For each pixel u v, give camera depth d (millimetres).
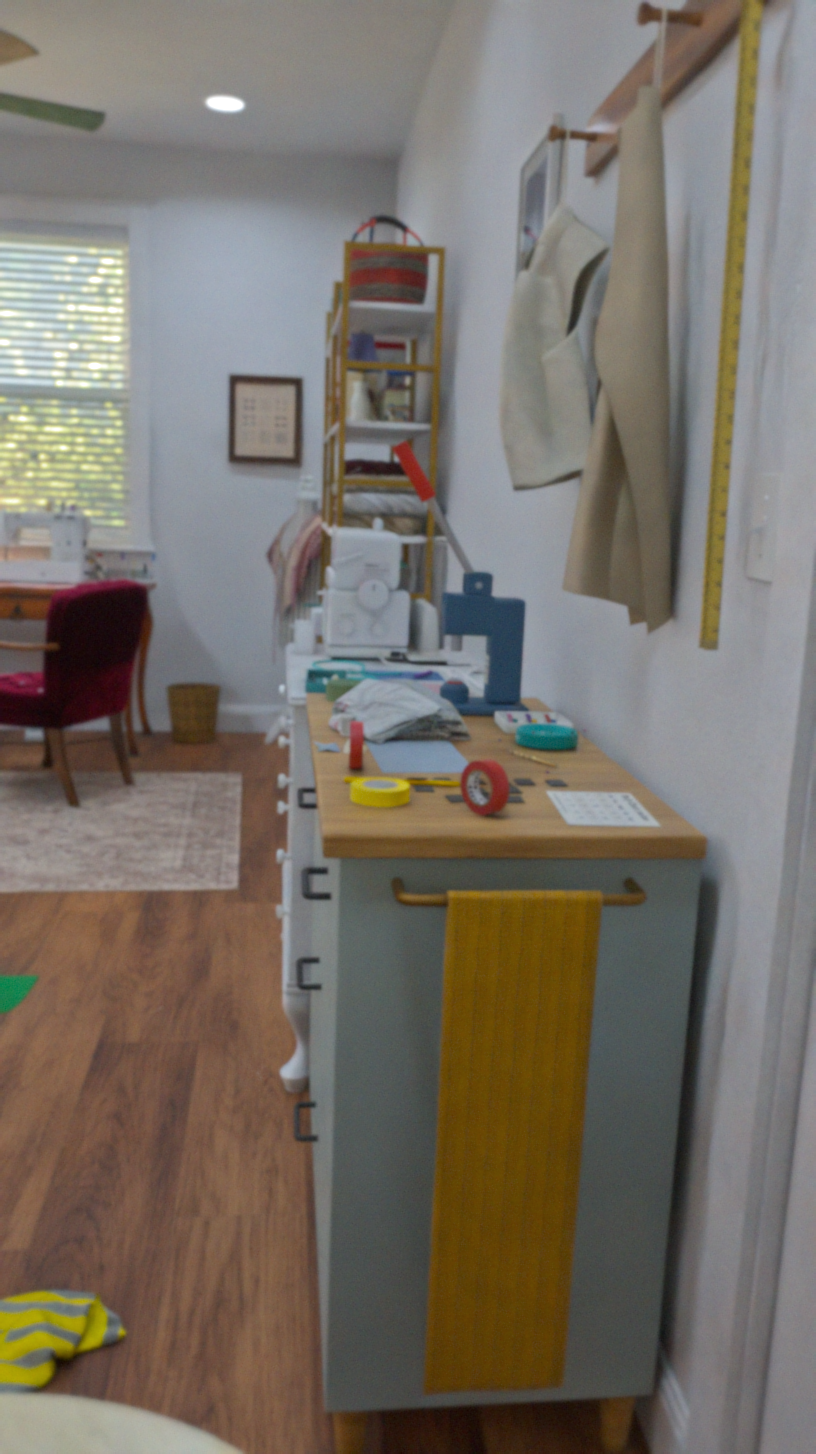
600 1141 1387
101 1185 2029
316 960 1813
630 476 1412
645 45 1670
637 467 1414
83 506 5560
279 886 3590
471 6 3280
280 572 5697
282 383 5492
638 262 1394
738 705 1294
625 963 1343
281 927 3255
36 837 3964
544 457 1890
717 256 1378
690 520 1455
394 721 1727
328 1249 1394
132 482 5515
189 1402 1557
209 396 5492
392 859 1286
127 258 5447
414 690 1825
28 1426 871
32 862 3704
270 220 5364
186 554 5629
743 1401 1254
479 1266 1330
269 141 5129
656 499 1435
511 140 2661
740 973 1229
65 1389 1571
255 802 4536
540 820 1348
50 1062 2450
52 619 4138
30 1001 2732
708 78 1417
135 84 4464
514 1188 1313
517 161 2588
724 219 1358
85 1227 1913
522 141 2536
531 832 1299
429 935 1309
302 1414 1544
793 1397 1185
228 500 5599
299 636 2748
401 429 3542
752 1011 1197
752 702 1256
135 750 5202
